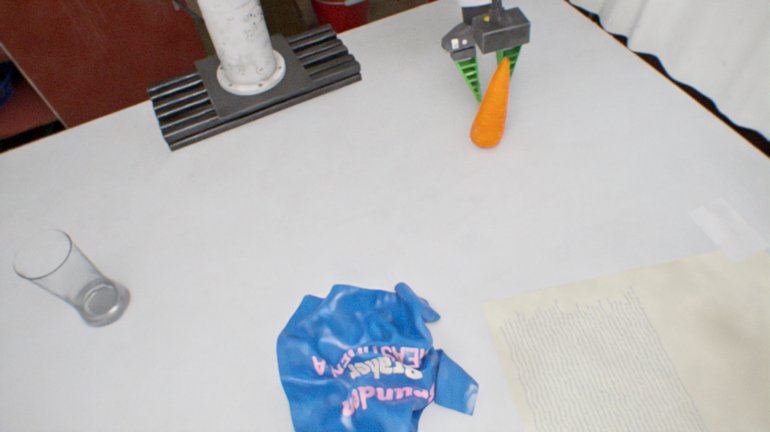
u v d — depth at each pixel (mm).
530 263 700
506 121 863
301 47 948
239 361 635
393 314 645
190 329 663
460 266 702
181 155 847
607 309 655
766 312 642
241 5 743
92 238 754
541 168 799
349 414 590
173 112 856
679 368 606
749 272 677
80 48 1370
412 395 576
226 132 874
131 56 1458
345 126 871
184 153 849
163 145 862
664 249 705
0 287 711
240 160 835
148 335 660
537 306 662
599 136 835
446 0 1083
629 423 572
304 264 714
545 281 683
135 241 748
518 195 770
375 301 664
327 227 749
